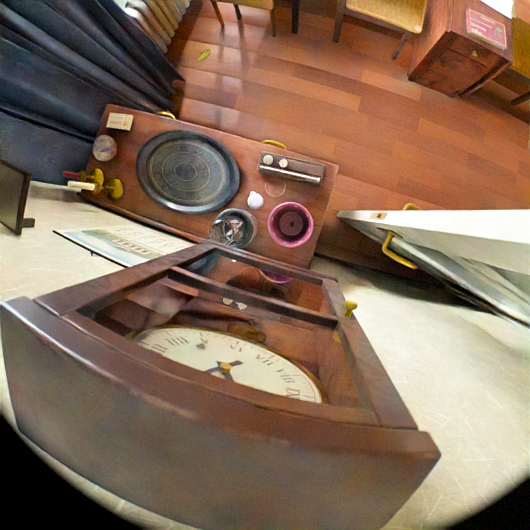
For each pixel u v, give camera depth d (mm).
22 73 739
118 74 1303
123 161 1200
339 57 2032
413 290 1555
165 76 1856
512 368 570
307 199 1192
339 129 2011
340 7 1612
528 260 320
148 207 1192
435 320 974
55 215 772
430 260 1229
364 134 2009
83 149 1205
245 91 2023
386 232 1014
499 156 2003
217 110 2018
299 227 1176
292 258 1183
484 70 1514
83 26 928
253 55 2034
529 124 2012
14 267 367
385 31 2042
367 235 1949
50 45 778
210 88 2024
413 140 2008
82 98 1184
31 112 900
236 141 1202
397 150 2005
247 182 1195
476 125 2013
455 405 384
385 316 895
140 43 1430
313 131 2010
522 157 2003
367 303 1016
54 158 1065
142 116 1207
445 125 2012
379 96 2020
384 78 2026
